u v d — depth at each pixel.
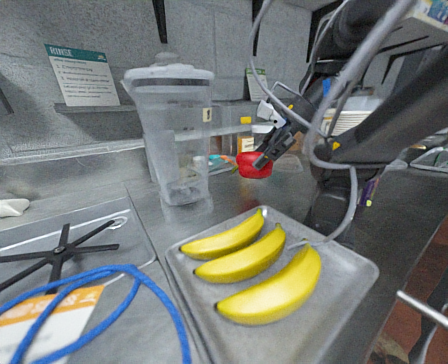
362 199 0.384
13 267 0.330
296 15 0.823
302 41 0.892
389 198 0.418
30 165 0.447
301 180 0.529
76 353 0.180
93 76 0.474
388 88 1.667
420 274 1.224
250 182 0.529
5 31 0.404
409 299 0.229
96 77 0.478
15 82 0.426
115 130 0.554
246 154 0.424
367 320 0.195
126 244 0.365
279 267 0.253
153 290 0.223
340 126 0.665
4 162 0.451
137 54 0.531
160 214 0.390
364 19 0.253
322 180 0.293
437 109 0.152
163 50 0.565
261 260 0.229
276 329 0.186
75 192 0.509
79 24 0.454
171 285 0.236
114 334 0.191
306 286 0.195
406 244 0.290
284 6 0.773
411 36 1.049
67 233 0.357
